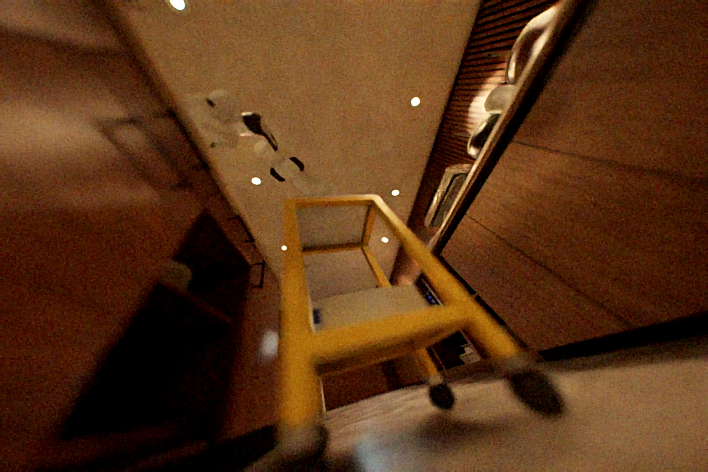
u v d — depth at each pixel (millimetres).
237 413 495
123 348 543
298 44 1288
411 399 1031
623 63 475
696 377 264
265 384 700
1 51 212
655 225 480
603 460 165
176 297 428
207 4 1086
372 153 2012
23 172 209
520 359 331
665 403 224
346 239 1037
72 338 219
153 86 450
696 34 386
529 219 755
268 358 782
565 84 580
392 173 2265
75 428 414
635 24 448
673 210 452
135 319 456
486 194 913
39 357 192
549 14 708
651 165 468
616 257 555
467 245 1097
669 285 479
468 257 1109
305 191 1181
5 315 177
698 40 386
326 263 3392
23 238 198
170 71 1245
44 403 189
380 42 1377
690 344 431
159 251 364
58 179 237
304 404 255
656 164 461
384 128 1845
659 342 547
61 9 284
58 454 222
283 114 1567
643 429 190
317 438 232
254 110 1502
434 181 2252
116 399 454
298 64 1363
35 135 225
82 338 227
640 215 499
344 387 3064
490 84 1415
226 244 683
